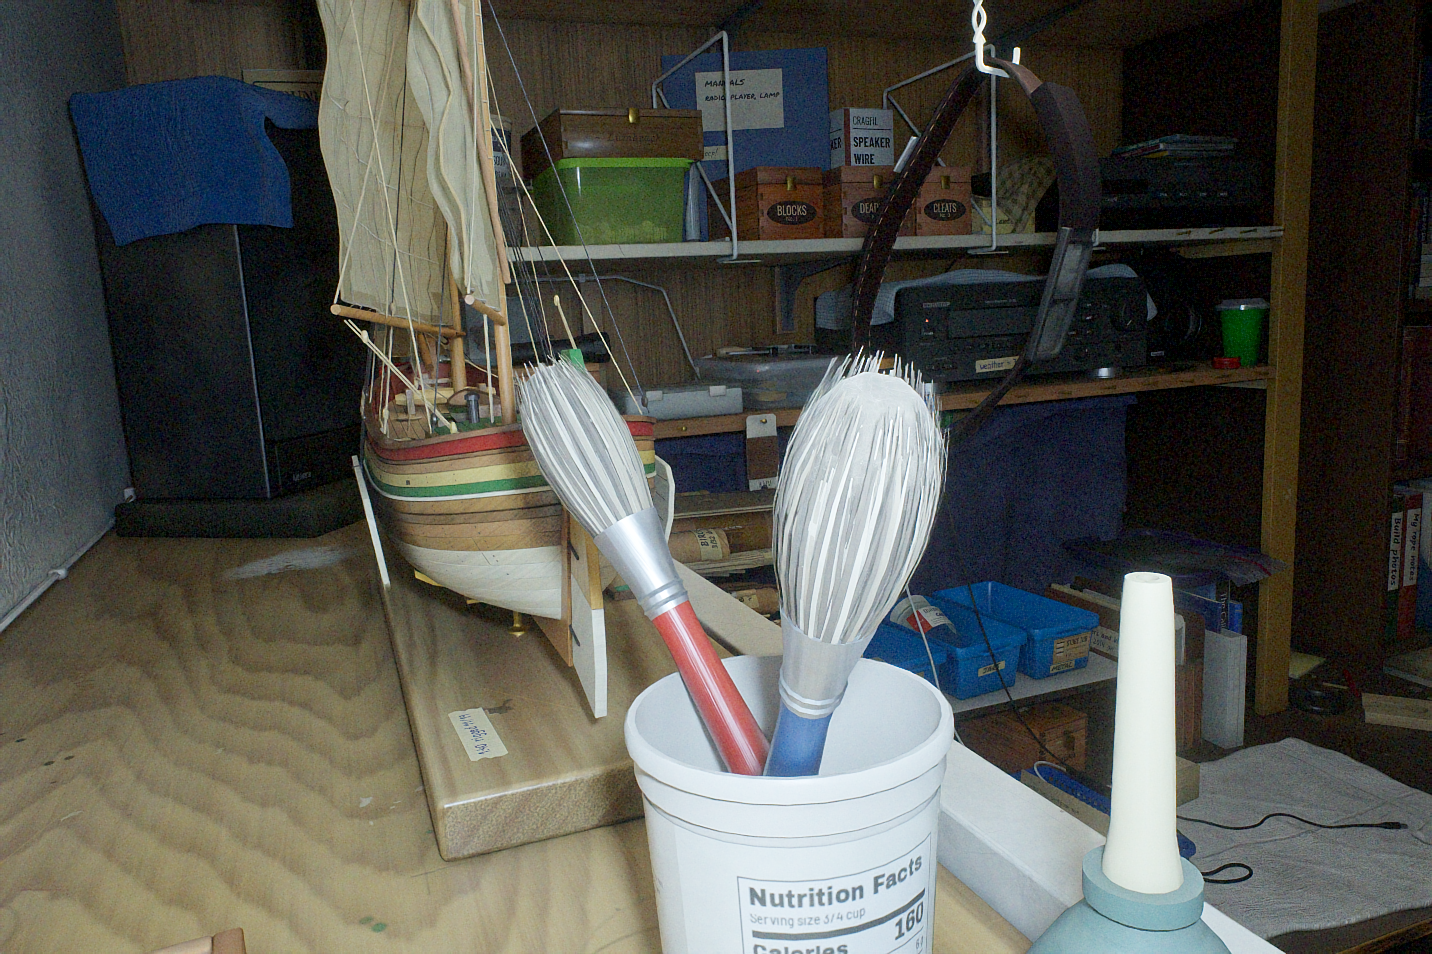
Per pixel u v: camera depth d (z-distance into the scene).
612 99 1.582
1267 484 1.677
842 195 1.352
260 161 0.815
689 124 1.265
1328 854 1.301
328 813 0.363
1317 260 1.973
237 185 0.820
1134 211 1.534
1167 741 0.145
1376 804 1.419
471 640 0.481
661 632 0.241
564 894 0.304
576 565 0.343
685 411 1.303
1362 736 1.641
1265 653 1.716
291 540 0.841
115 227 0.852
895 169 0.640
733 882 0.197
